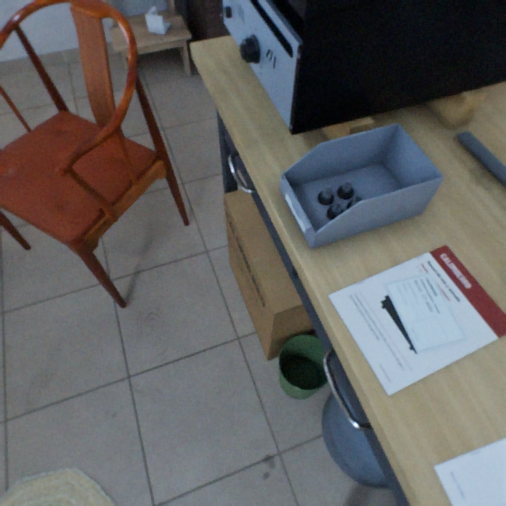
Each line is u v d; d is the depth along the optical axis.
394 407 0.457
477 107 0.693
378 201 0.528
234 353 1.357
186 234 1.625
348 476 1.162
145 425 1.230
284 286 1.021
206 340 1.381
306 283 0.562
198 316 1.430
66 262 1.545
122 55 1.975
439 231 0.595
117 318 1.423
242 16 0.662
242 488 1.142
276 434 1.221
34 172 1.190
